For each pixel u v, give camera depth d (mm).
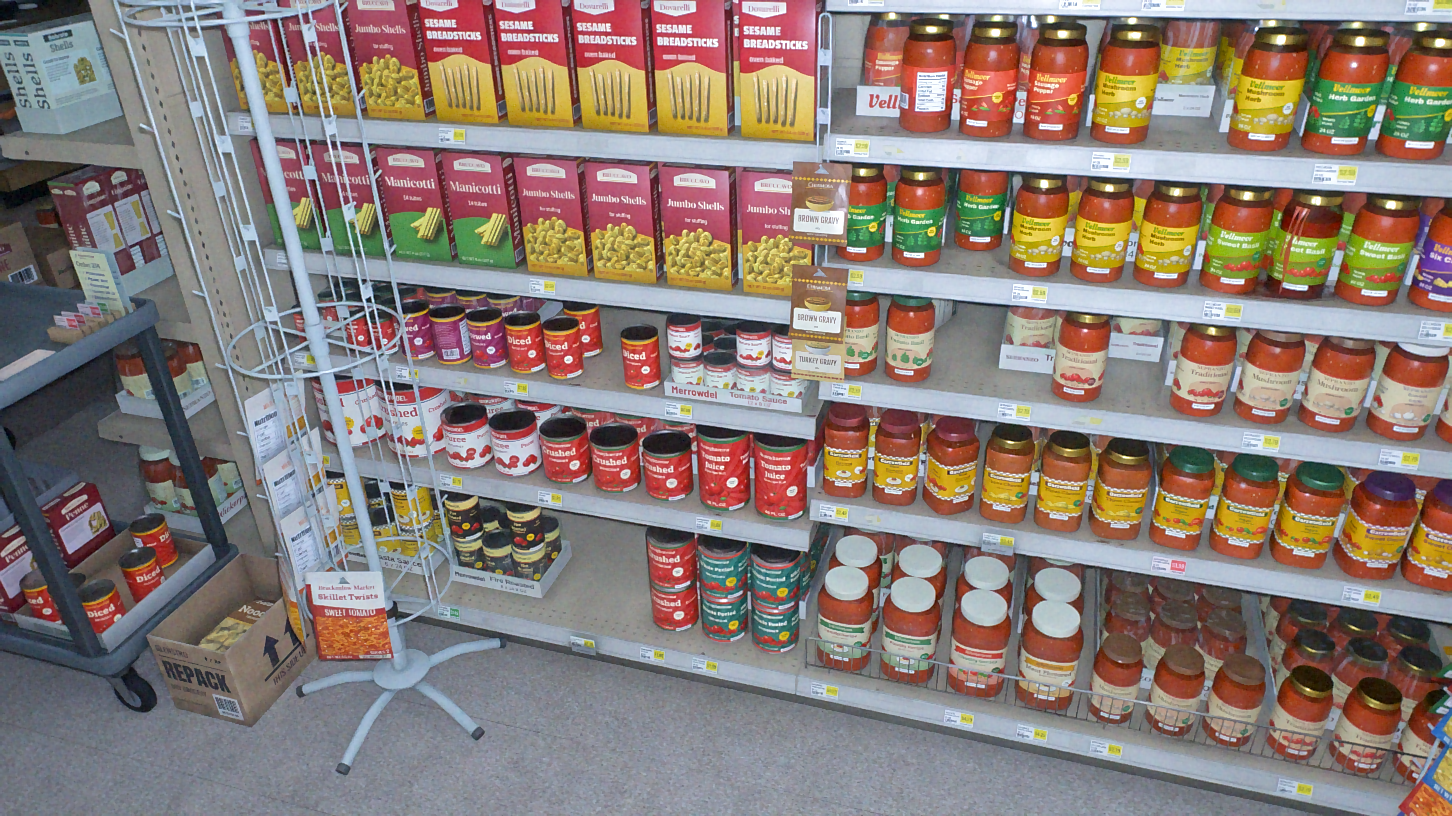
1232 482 1743
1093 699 1965
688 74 1735
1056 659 1929
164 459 2569
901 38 1713
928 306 1843
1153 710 1934
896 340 1858
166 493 2583
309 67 1957
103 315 2057
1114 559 1844
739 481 2074
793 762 2095
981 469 2063
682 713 2219
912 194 1715
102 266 2033
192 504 2562
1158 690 1908
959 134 1660
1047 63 1557
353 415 2327
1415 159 1465
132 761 2155
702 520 2101
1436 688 1840
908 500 1955
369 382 2321
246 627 2315
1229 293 1639
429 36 1849
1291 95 1481
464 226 2027
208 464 2564
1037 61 1570
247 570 2438
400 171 2012
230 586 2392
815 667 2119
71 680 2369
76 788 2099
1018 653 2106
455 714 2180
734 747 2134
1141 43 1545
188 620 2280
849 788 2035
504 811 2015
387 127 1946
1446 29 1487
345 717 2242
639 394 2052
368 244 2119
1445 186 1450
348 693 2304
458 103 1898
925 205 1718
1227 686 1855
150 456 2540
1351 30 1462
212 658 2139
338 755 2151
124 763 2152
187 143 1986
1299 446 1701
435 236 2064
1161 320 1929
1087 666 2095
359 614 1952
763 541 2069
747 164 1748
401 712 2249
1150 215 1630
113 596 2171
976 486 2013
